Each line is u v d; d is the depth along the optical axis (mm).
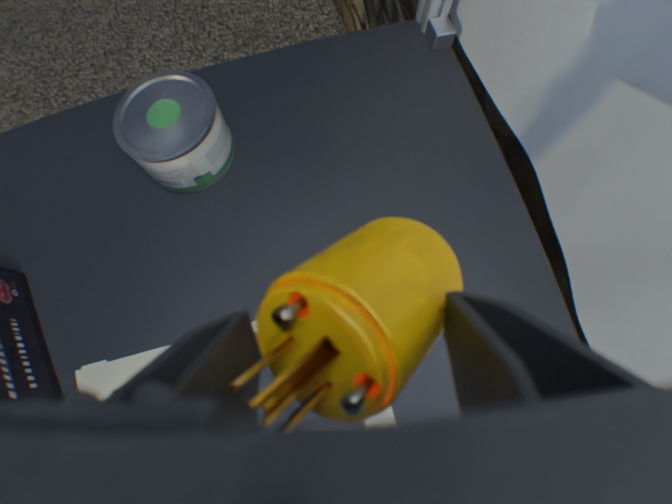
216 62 1421
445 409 365
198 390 63
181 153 349
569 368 68
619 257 319
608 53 279
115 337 383
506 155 649
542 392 76
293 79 459
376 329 74
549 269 400
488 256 403
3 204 421
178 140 355
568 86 334
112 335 383
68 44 1462
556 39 321
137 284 397
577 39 301
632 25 249
